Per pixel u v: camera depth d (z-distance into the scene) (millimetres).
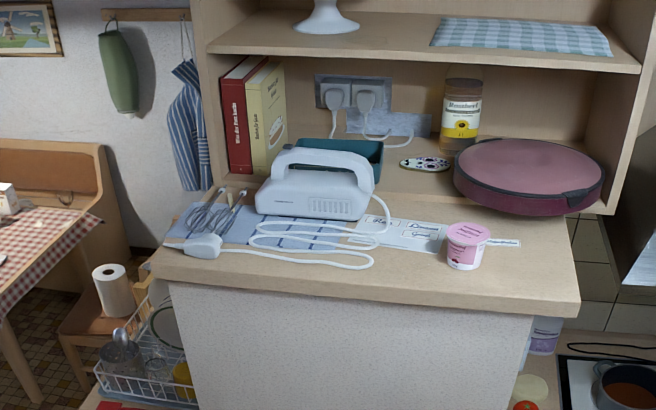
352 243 1124
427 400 1210
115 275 2507
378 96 1470
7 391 2765
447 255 1056
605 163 1228
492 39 1143
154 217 3575
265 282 1054
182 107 3059
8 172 3439
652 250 1115
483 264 1060
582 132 1452
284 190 1159
